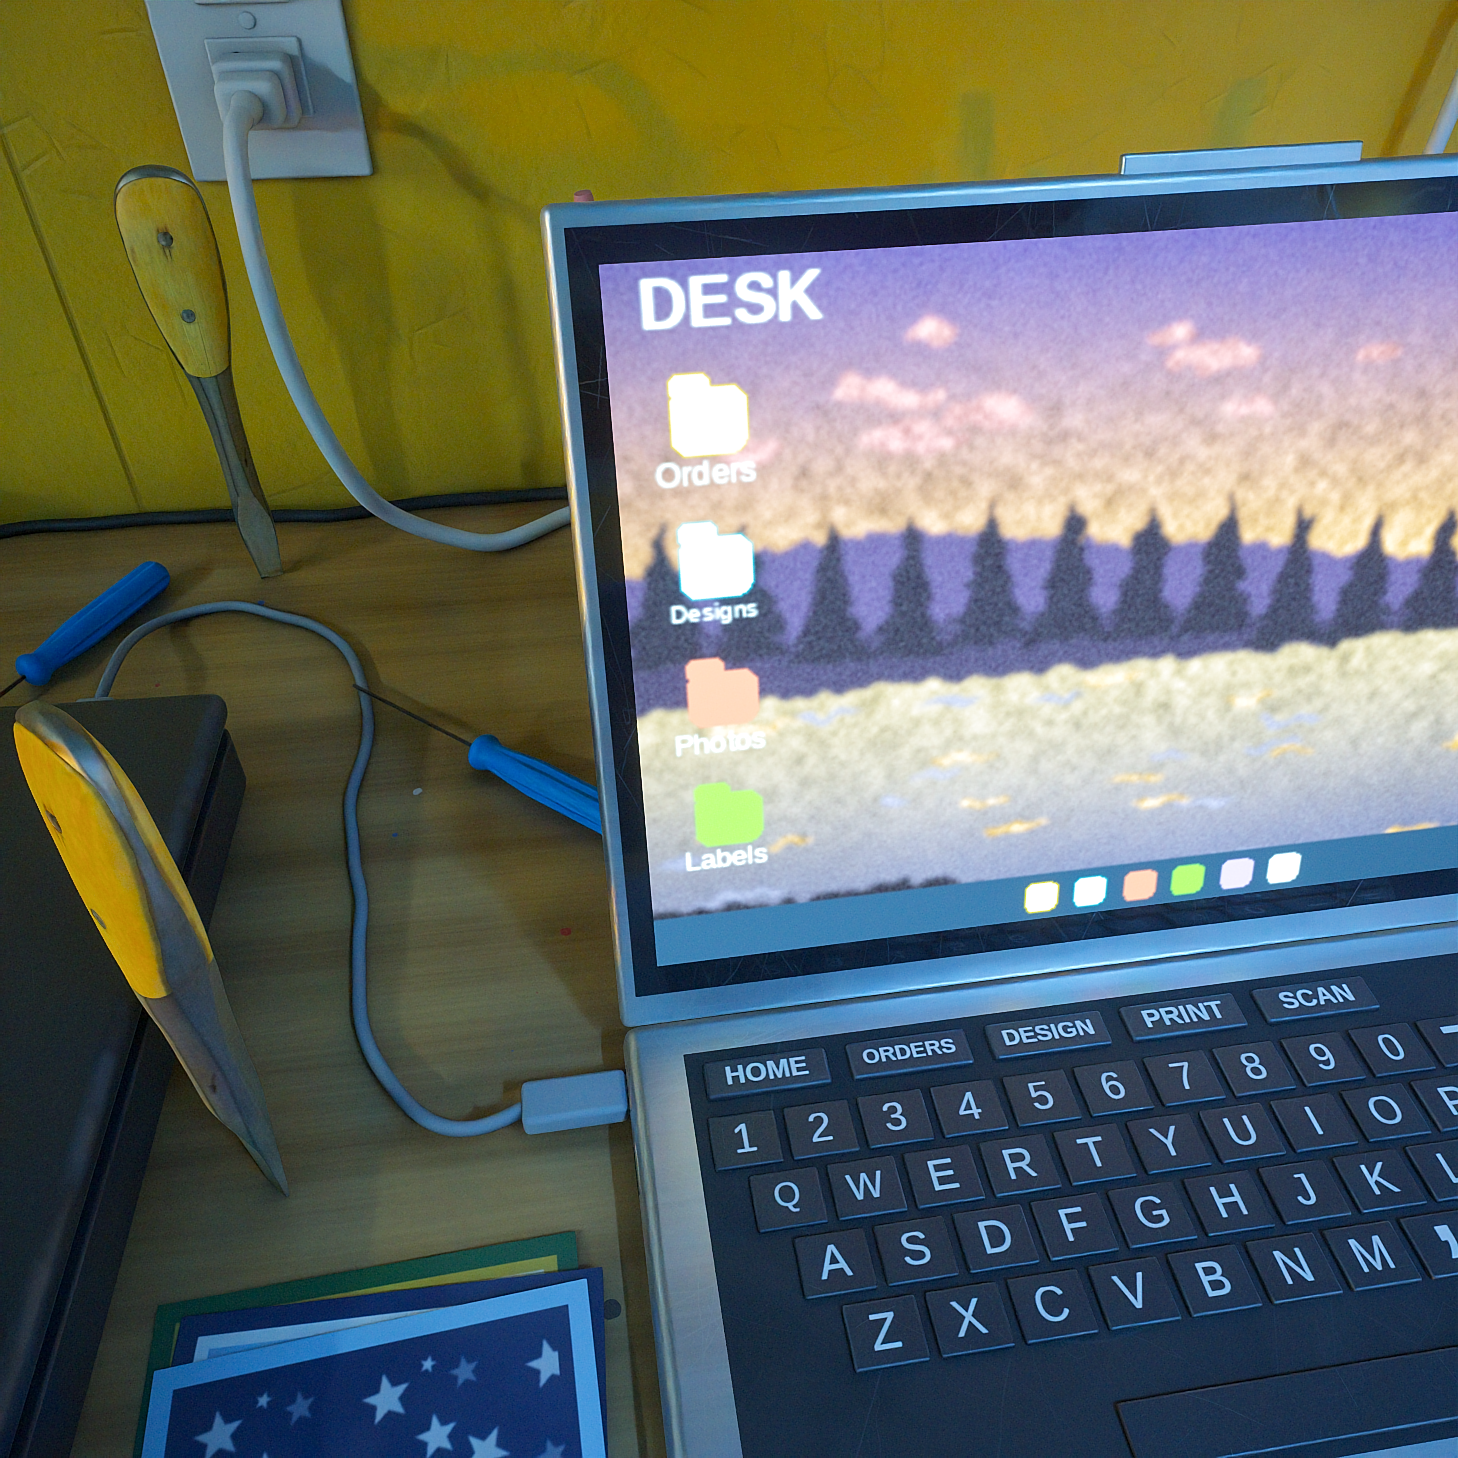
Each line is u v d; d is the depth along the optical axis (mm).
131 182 444
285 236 523
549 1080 360
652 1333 321
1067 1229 323
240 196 428
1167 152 291
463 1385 307
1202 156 292
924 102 523
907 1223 324
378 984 401
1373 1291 314
